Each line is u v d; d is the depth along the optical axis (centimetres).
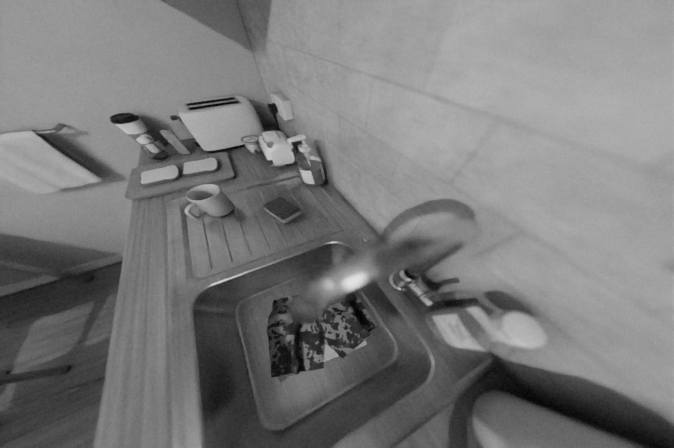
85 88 65.1
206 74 74.6
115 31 58.3
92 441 79.9
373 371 45.1
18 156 66.7
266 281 53.7
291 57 47.4
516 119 16.3
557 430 20.6
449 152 23.1
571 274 18.3
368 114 32.6
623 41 10.8
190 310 39.5
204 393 31.9
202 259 47.9
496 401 28.4
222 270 46.0
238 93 83.9
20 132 63.4
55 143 70.2
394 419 29.3
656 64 10.3
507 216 20.8
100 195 95.2
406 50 21.7
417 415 29.5
